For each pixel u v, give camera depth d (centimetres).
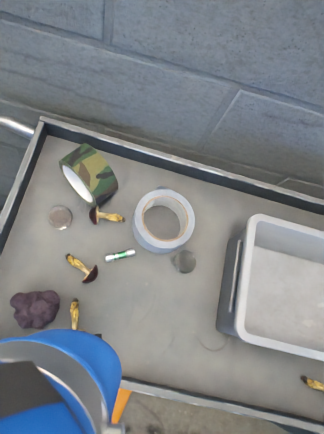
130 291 59.2
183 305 60.1
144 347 56.8
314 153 62.9
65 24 46.0
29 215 60.0
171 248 58.4
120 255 59.4
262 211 68.9
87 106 62.5
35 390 11.2
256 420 132.9
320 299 64.9
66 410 12.0
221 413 131.4
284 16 39.1
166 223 64.3
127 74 52.8
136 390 50.7
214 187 68.5
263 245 64.9
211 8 39.9
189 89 53.4
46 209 60.9
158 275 60.9
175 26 43.1
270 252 66.0
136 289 59.5
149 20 43.0
